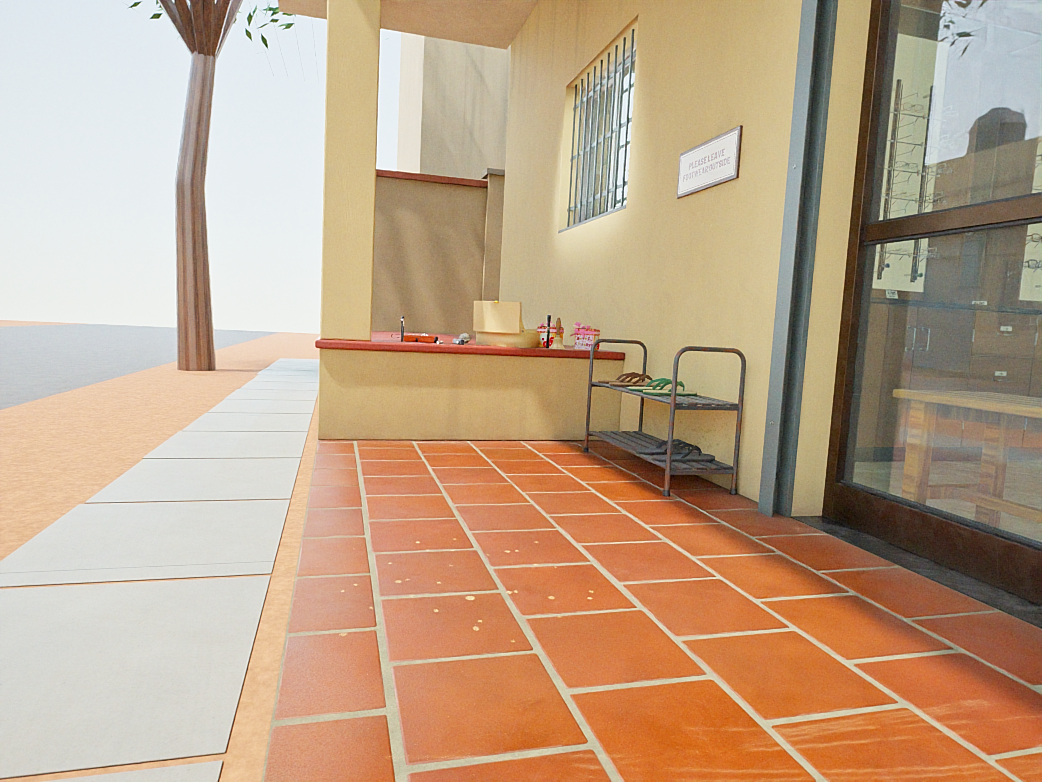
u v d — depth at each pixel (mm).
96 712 922
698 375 2684
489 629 1233
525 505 2097
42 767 808
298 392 4821
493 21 5421
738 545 1804
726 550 1757
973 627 1351
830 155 2025
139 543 1588
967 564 1656
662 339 2988
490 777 831
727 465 2399
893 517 1878
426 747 883
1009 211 1590
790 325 2103
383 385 3071
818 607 1412
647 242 3157
